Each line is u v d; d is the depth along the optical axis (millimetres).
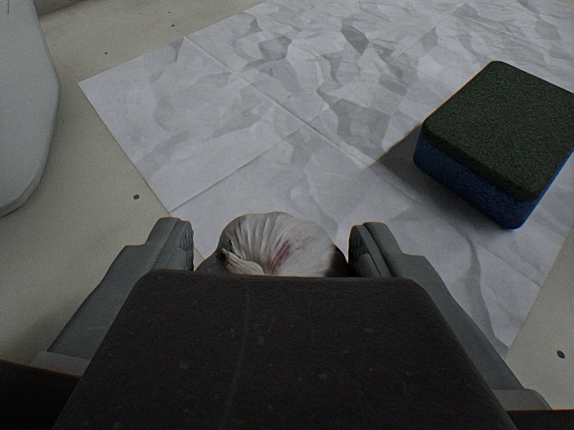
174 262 94
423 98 258
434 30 331
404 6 374
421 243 169
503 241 162
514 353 123
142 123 267
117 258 93
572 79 251
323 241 113
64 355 57
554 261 149
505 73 223
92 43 368
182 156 238
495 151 174
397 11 367
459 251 162
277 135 246
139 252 96
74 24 405
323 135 241
